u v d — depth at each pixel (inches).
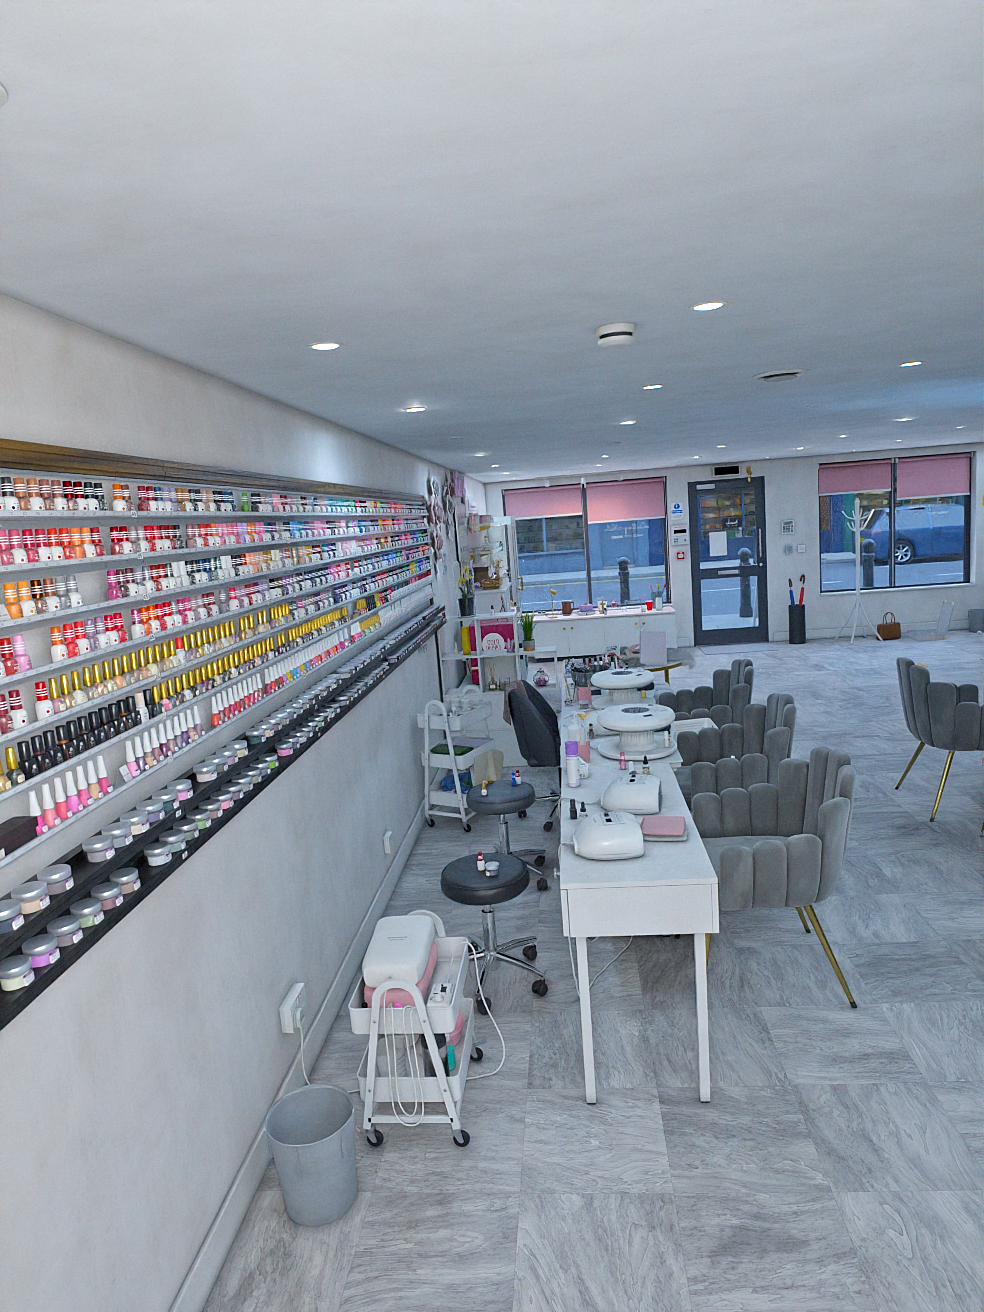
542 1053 109.97
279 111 36.56
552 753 183.97
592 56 34.14
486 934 126.80
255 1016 94.50
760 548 402.94
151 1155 70.49
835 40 34.14
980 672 308.95
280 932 103.98
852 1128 91.97
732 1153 89.98
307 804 117.50
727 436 241.13
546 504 415.05
